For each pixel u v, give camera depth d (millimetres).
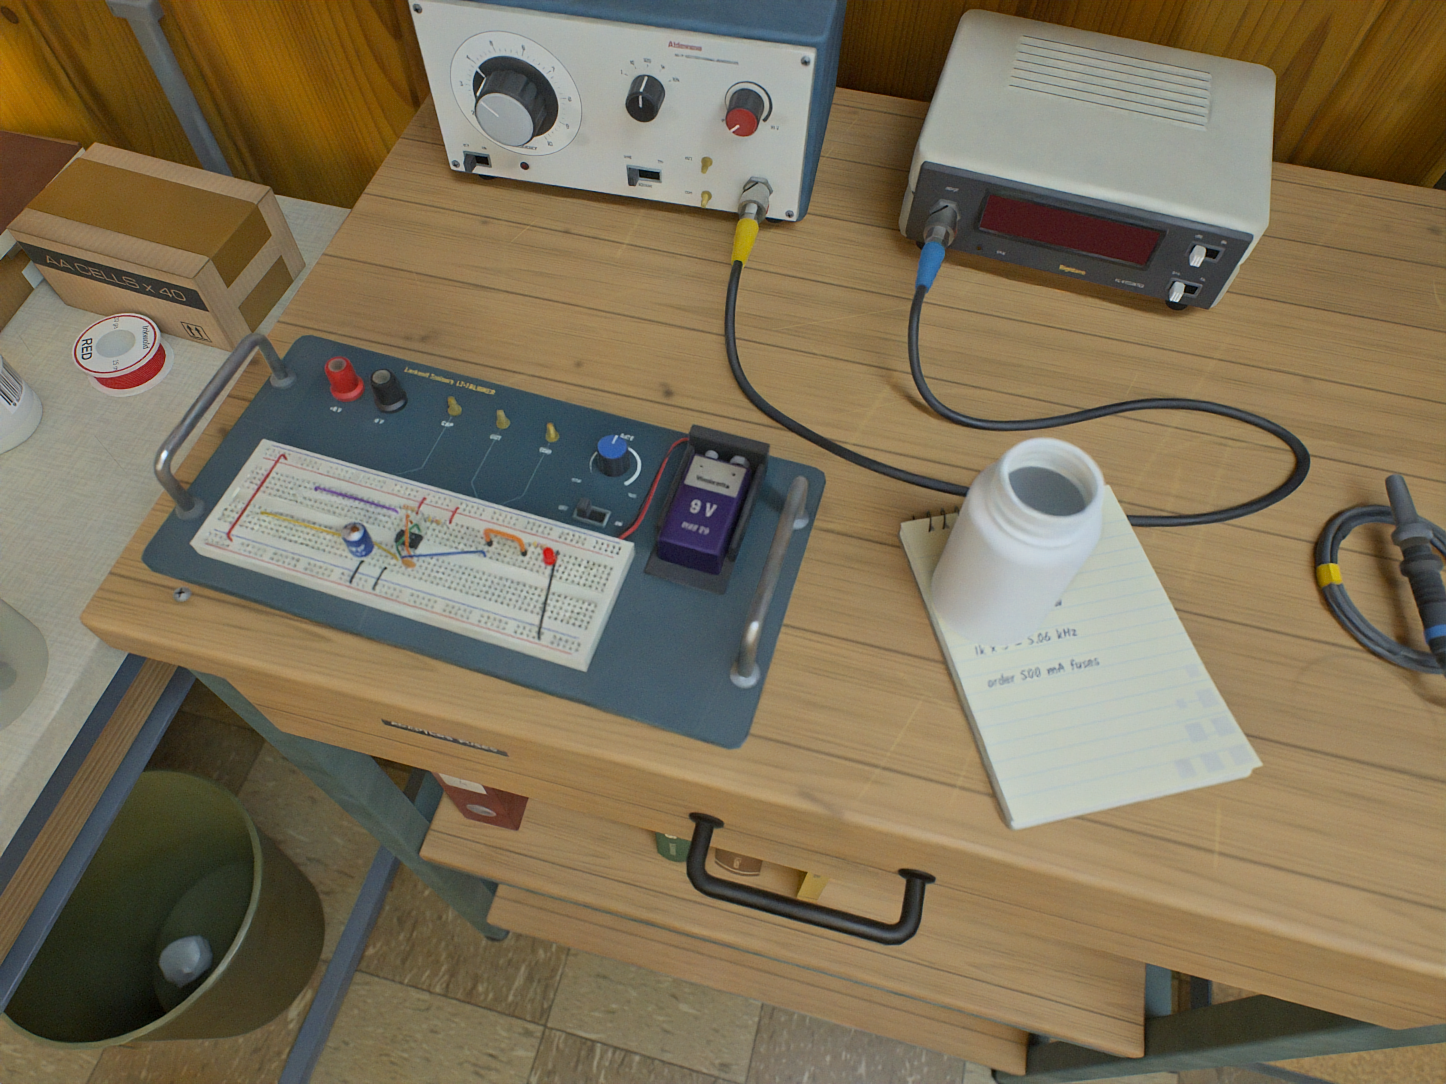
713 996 1093
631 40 442
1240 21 571
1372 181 554
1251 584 416
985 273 511
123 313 581
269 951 949
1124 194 447
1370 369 480
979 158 457
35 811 497
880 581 414
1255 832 361
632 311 493
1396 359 484
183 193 573
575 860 760
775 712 382
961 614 379
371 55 746
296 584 395
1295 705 387
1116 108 477
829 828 374
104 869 1009
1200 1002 970
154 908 1098
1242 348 486
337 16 724
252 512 402
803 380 471
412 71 753
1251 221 438
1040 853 355
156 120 861
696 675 377
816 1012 969
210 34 768
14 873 493
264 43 762
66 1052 1054
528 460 429
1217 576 417
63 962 953
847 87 669
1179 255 456
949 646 390
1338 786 370
